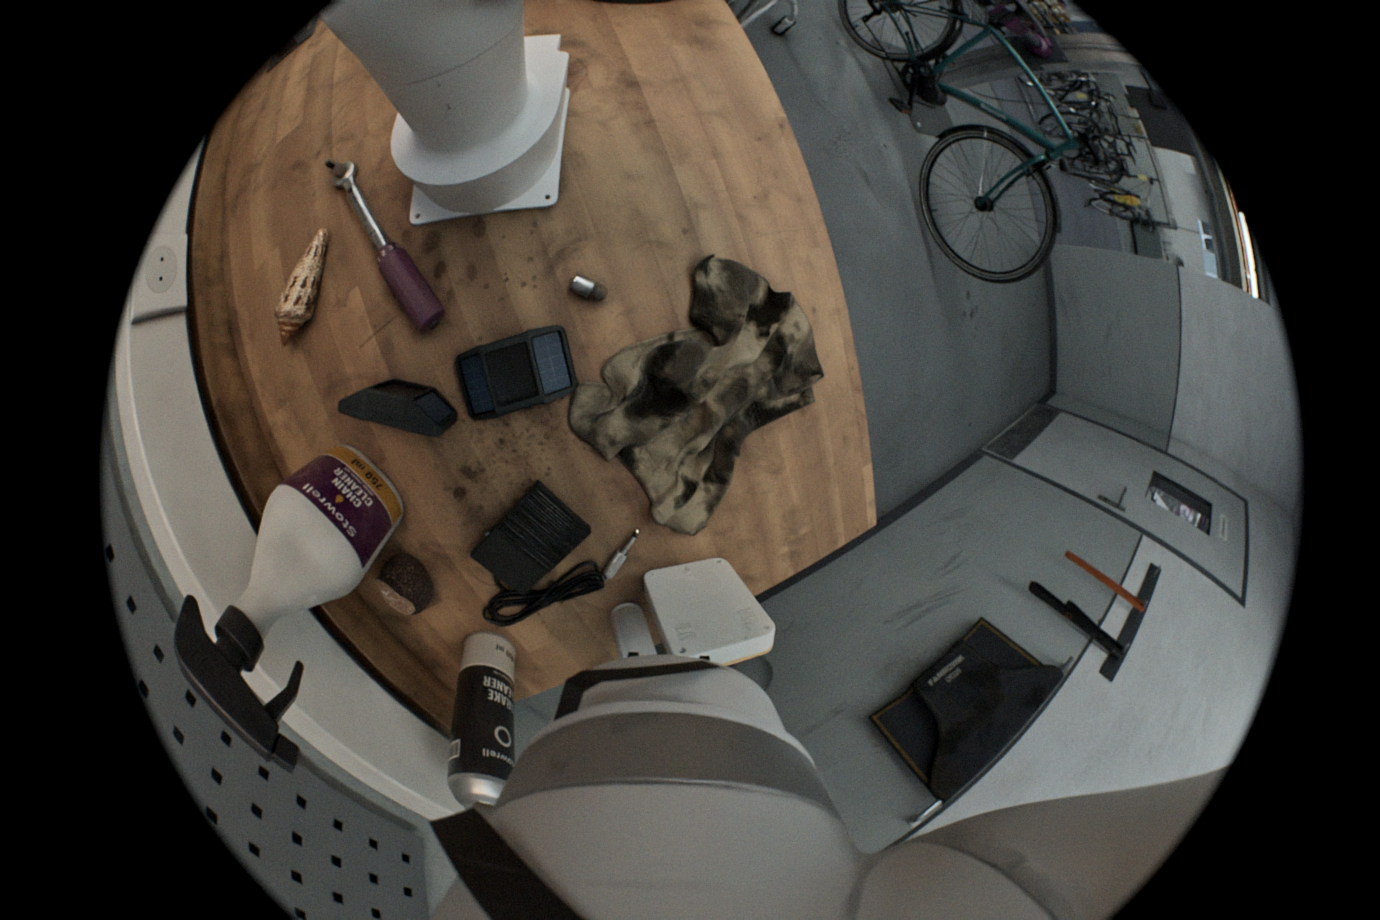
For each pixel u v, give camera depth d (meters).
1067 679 0.733
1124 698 0.509
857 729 0.995
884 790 0.774
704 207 0.279
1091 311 1.528
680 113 0.233
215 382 0.115
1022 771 0.588
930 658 1.104
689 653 0.283
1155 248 2.336
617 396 0.308
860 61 0.883
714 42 0.199
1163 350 1.003
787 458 0.402
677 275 0.297
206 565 0.078
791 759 0.058
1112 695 0.556
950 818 0.594
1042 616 0.986
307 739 0.123
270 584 0.105
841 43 0.820
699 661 0.111
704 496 0.374
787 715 1.135
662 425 0.325
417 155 0.131
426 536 0.298
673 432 0.342
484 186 0.174
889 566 1.556
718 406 0.323
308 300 0.167
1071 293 1.634
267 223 0.113
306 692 0.134
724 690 0.097
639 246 0.277
